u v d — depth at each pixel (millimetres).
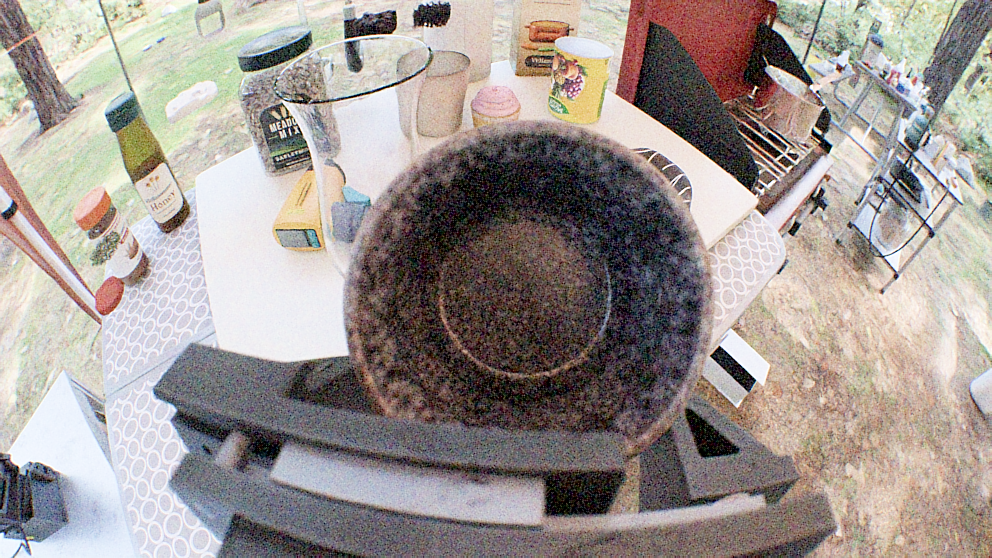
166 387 57
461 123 498
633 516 51
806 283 1424
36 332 1031
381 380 95
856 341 1237
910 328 1271
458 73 418
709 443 89
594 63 446
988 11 1684
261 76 399
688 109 549
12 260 1287
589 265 170
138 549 181
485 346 173
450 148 90
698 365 87
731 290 383
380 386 94
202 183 435
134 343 307
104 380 273
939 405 982
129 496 209
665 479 85
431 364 143
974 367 1079
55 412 360
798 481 914
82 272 1286
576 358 170
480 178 126
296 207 347
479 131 90
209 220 393
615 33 3077
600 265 170
